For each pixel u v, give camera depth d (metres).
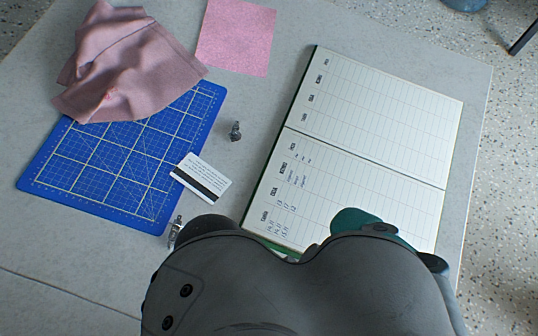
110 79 0.824
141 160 0.770
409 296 0.124
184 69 0.865
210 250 0.131
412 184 0.831
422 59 0.989
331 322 0.122
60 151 0.753
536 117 2.011
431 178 0.844
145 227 0.721
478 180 1.816
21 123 0.766
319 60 0.923
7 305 0.646
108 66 0.832
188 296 0.122
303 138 0.834
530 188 1.841
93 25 0.835
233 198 0.771
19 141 0.751
